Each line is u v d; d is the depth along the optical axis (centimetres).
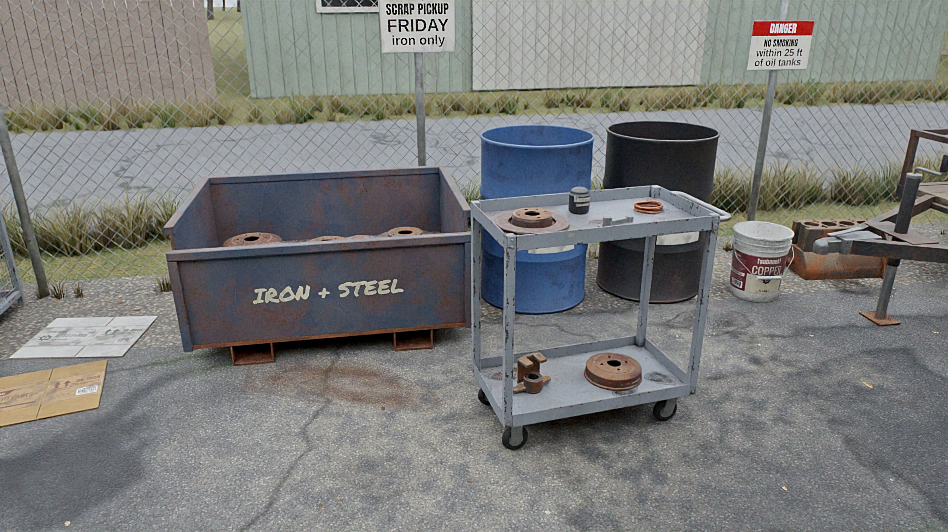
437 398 274.2
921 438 247.6
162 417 262.2
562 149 316.3
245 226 361.5
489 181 334.4
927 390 277.8
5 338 323.7
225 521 209.8
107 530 206.1
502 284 347.1
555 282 341.6
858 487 223.0
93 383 283.9
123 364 300.4
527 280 340.0
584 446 244.5
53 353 308.2
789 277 390.9
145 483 226.3
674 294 356.8
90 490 223.0
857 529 205.3
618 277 362.4
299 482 226.7
